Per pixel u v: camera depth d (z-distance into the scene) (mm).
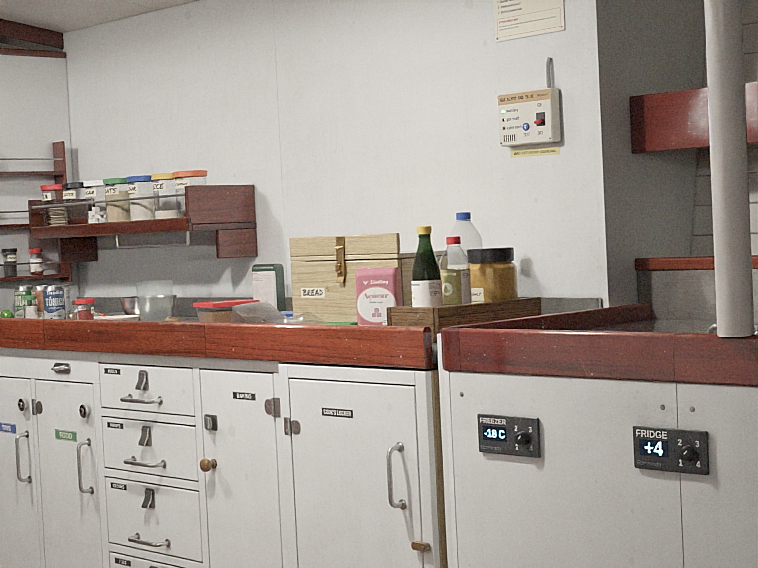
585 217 3351
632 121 3380
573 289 3389
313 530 3194
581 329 3173
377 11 3799
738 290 2358
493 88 3529
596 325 3225
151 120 4547
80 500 3905
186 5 4384
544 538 2707
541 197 3441
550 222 3426
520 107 3427
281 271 4005
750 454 2380
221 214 4114
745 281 2359
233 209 4145
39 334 3968
